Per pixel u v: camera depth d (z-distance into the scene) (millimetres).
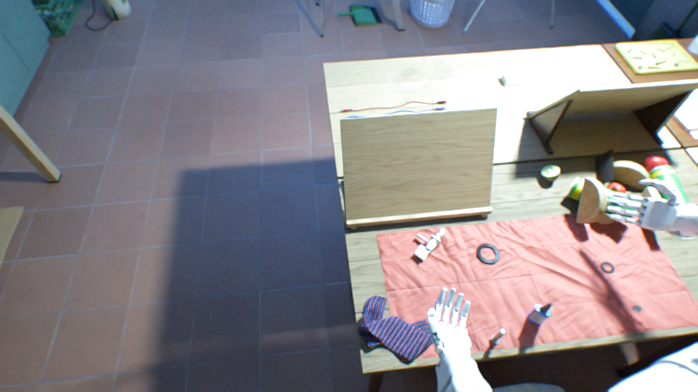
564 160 1414
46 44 3084
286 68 2970
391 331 1055
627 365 1787
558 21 3341
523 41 3179
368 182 1203
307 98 2784
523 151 1437
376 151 1171
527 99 1595
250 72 2942
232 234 2161
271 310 1923
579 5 3484
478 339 1056
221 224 2197
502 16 3379
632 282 1150
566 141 1466
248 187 2342
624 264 1183
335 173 2404
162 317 1901
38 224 2191
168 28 3256
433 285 1142
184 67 2971
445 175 1219
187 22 3306
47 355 1800
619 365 1787
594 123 1520
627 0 3266
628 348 1830
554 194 1329
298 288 1987
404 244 1217
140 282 2001
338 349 1821
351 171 1185
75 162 2443
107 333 1857
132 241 2134
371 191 1214
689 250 1212
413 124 1154
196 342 1835
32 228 2176
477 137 1186
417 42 3164
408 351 1025
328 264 2062
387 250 1205
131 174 2393
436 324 845
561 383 1744
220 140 2553
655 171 1323
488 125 1176
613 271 1170
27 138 2126
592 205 1205
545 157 1421
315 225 2196
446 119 1158
